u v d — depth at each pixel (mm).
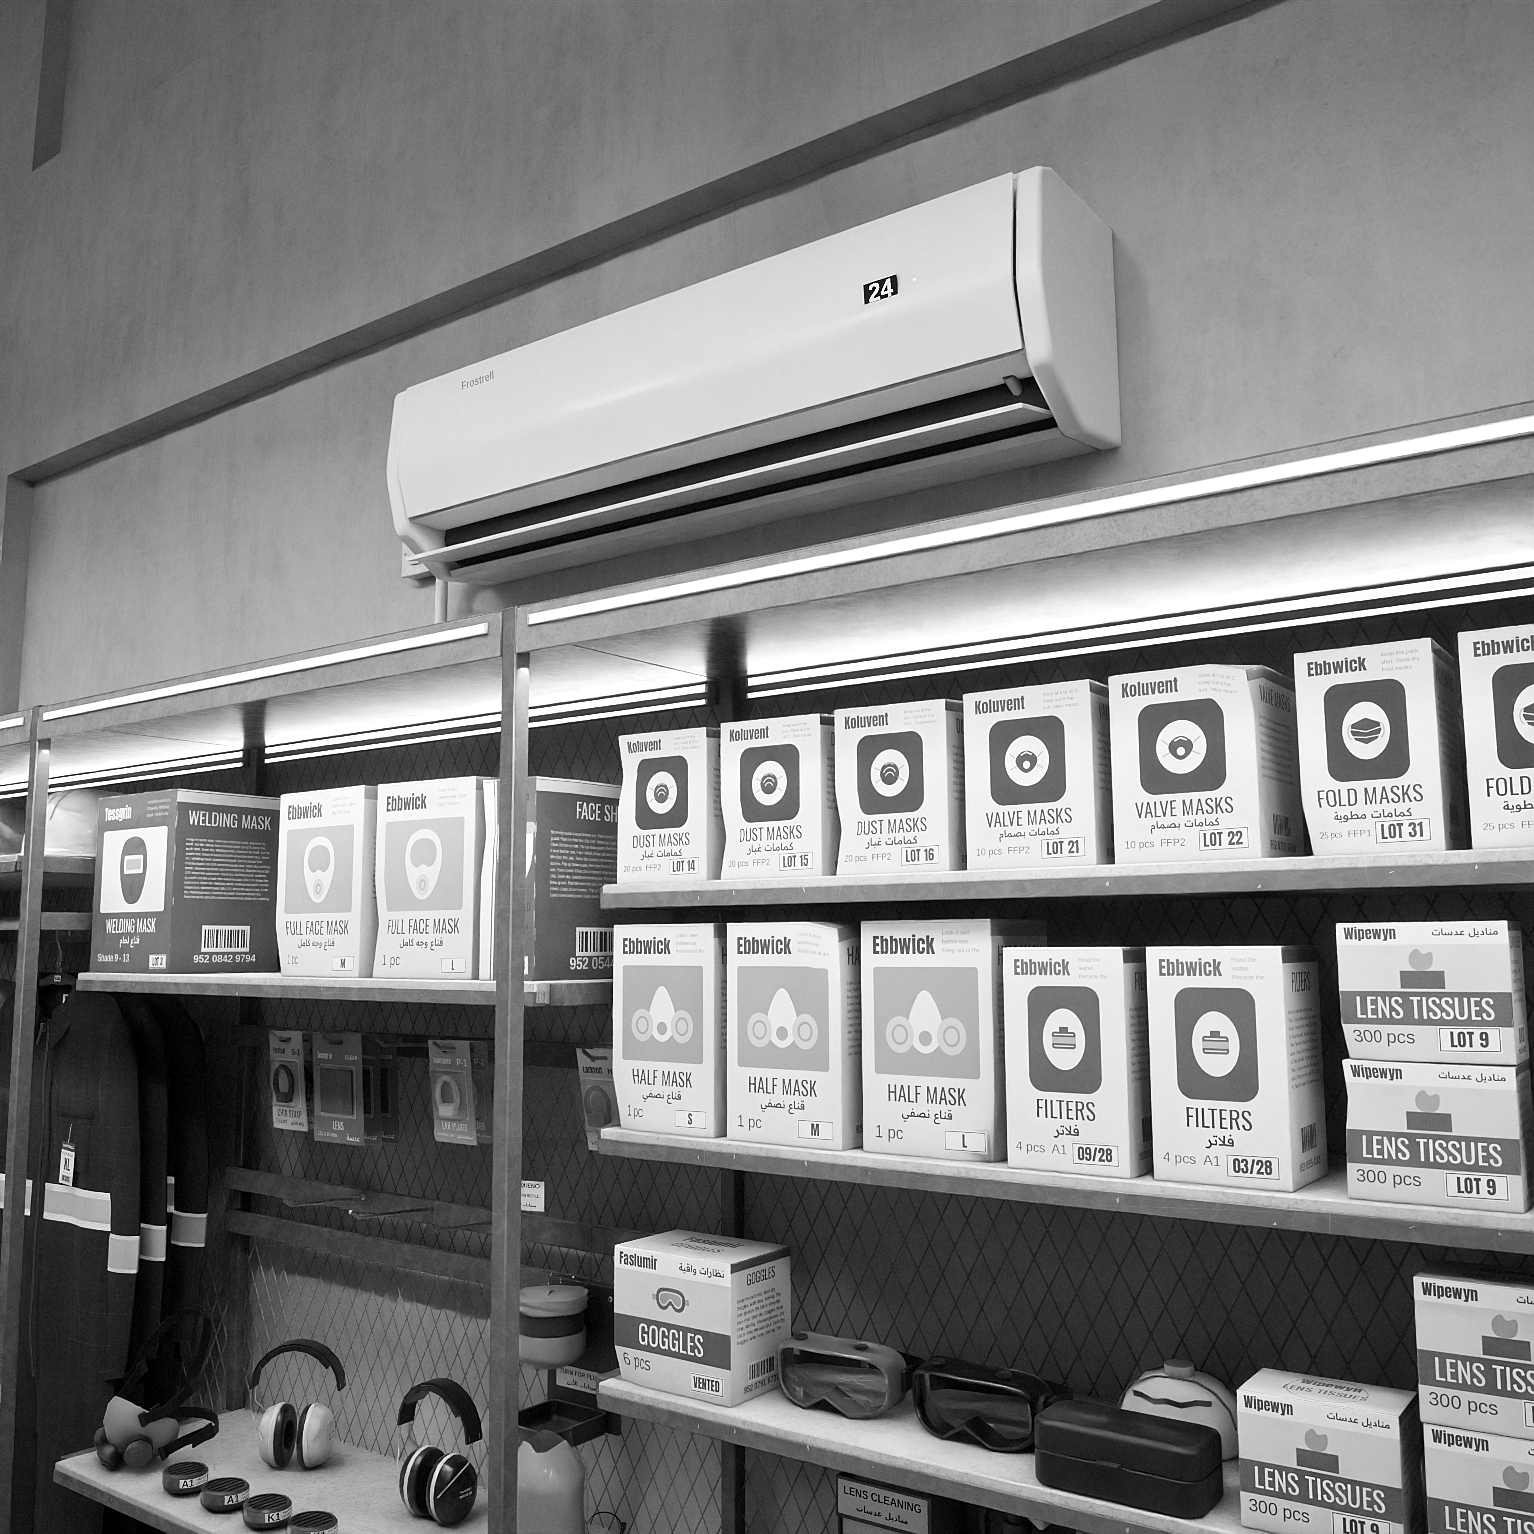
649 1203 2070
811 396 1856
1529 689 1177
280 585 2907
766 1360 1646
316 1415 2251
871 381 1802
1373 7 1687
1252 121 1764
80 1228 2487
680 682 2054
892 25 2030
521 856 1657
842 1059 1540
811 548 1432
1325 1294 1506
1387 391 1633
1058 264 1699
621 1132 1702
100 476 3407
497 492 2210
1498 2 1601
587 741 2242
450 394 2282
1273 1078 1269
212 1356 2664
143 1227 2483
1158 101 1844
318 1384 2471
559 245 2410
